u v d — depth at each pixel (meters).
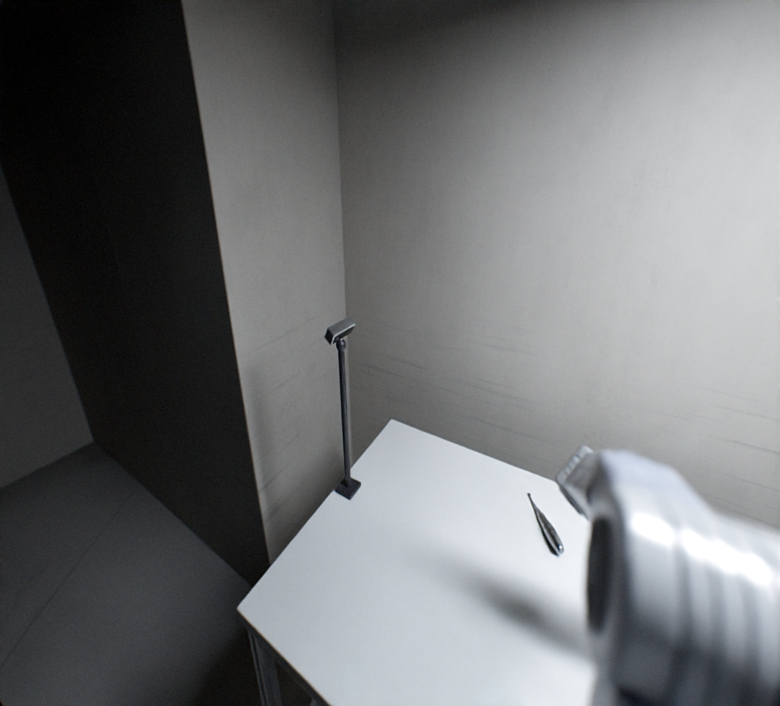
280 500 1.343
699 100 0.798
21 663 1.263
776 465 0.896
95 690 1.199
